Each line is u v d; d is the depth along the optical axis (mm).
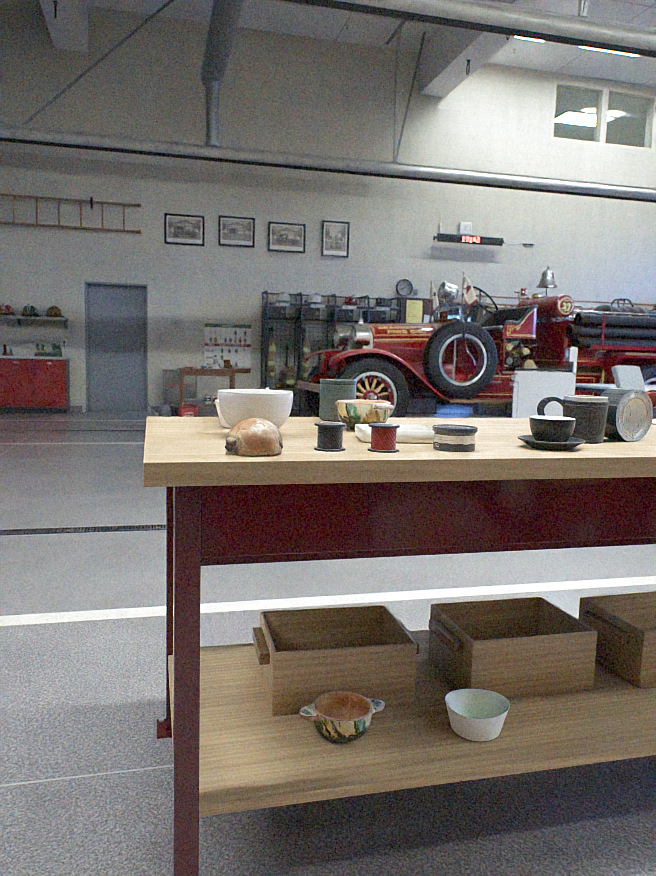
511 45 11815
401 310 12094
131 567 3326
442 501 1307
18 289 11069
